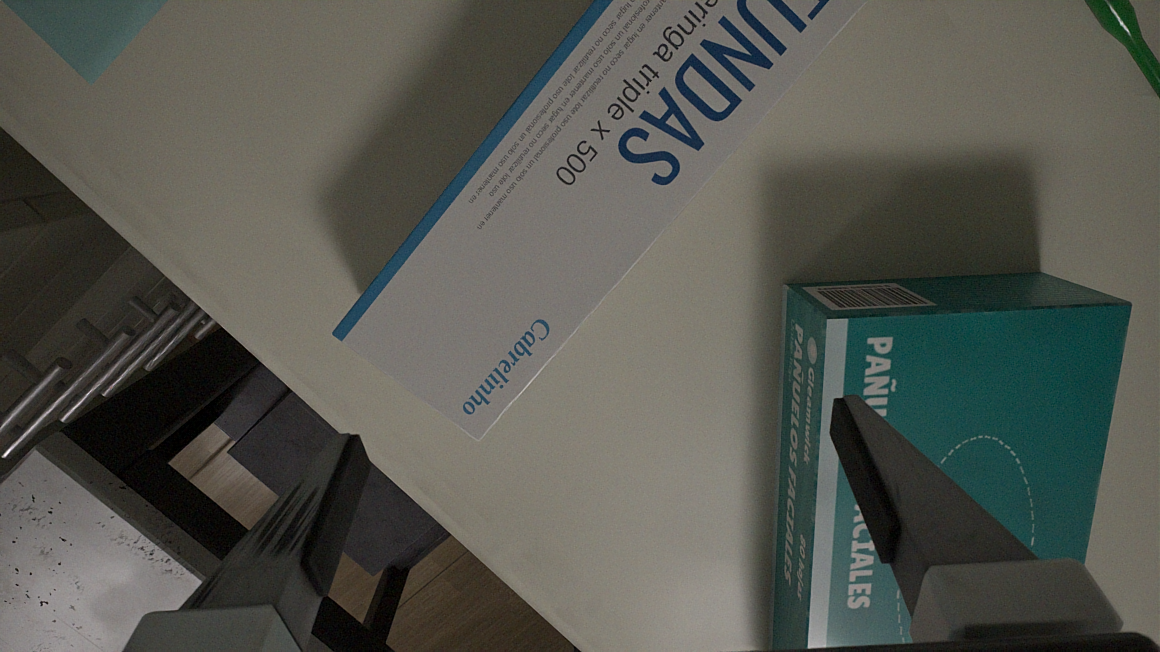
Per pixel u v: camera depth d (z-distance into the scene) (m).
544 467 0.329
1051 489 0.279
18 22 0.270
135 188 0.289
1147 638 0.083
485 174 0.246
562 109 0.241
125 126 0.282
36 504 0.300
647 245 0.255
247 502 1.288
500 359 0.266
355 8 0.272
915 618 0.109
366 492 0.931
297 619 0.119
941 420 0.269
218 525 0.341
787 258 0.304
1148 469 0.337
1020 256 0.306
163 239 0.295
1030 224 0.302
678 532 0.340
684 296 0.307
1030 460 0.275
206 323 0.938
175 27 0.272
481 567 1.339
